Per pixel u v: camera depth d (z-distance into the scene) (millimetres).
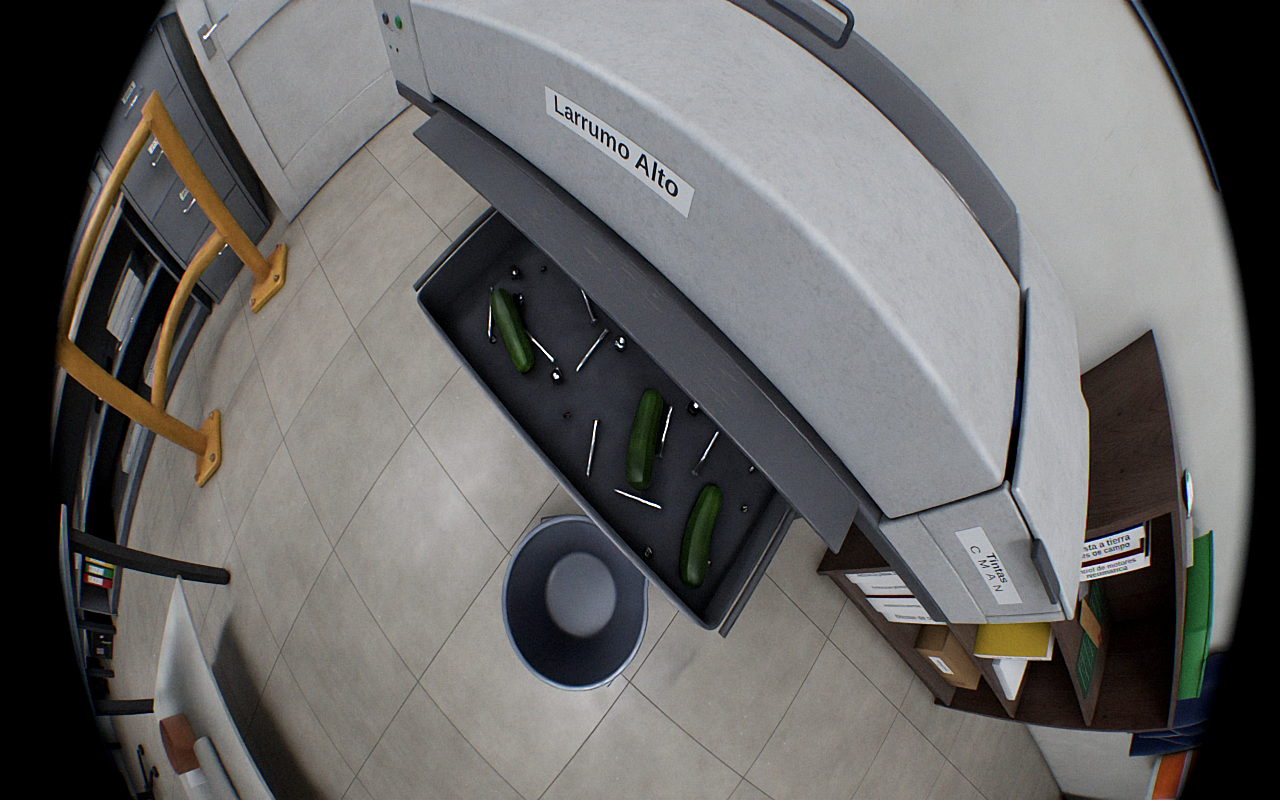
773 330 281
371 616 887
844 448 304
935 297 208
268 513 872
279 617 803
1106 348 307
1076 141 202
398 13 268
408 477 1001
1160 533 241
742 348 324
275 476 906
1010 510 187
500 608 964
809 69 257
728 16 264
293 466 930
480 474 1038
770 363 309
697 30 246
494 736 874
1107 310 279
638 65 219
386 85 1153
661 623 1017
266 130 731
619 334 723
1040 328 225
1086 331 337
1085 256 282
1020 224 290
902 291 202
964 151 385
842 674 1041
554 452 656
